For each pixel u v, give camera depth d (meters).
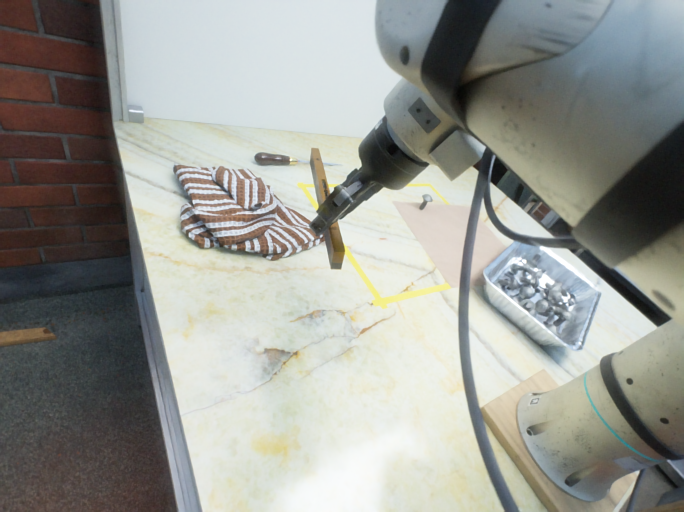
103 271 1.199
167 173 0.689
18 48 0.708
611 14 0.106
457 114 0.165
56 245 1.058
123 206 1.070
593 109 0.110
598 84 0.108
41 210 0.959
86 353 1.135
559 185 0.131
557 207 0.143
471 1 0.131
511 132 0.143
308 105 0.978
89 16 0.722
